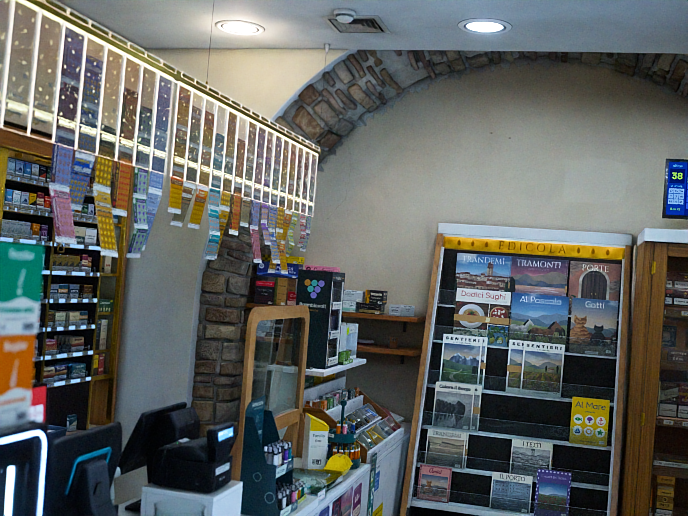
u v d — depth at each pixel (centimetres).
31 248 153.6
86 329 484.0
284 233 429.7
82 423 482.0
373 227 525.6
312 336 410.1
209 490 251.7
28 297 153.7
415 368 514.9
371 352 522.3
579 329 466.9
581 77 497.5
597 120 494.0
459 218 512.2
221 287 503.5
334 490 337.2
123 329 506.6
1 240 398.8
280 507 279.4
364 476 379.8
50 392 488.3
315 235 535.0
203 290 502.2
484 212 508.5
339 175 532.8
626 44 425.2
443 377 475.1
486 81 511.8
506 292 479.2
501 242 492.6
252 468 281.7
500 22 404.9
